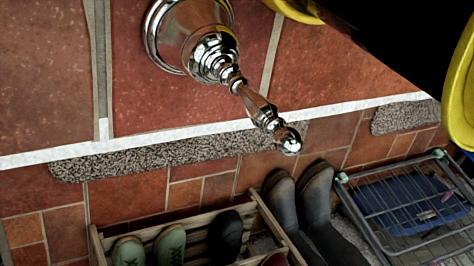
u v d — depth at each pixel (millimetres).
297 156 1410
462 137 164
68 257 1215
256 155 1314
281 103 320
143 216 1253
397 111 1498
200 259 1388
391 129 1550
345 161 1555
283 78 306
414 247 1409
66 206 1103
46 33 215
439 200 1675
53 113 243
